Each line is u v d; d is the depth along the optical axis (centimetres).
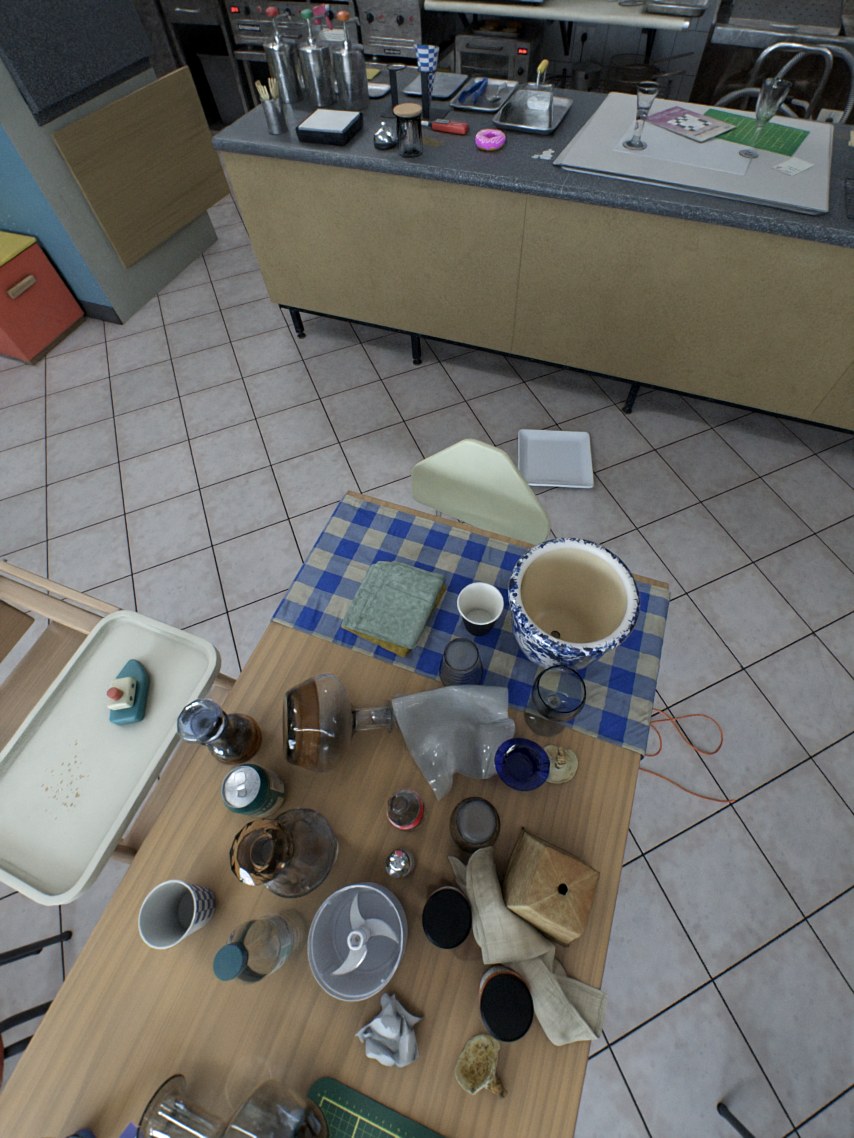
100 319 268.1
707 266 160.7
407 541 103.7
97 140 221.9
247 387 238.0
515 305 195.6
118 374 245.3
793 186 149.5
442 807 78.1
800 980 121.7
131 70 229.7
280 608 96.0
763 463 208.4
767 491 200.8
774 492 200.7
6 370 248.8
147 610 178.1
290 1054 63.1
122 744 82.2
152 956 68.6
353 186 179.1
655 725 154.8
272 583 183.0
